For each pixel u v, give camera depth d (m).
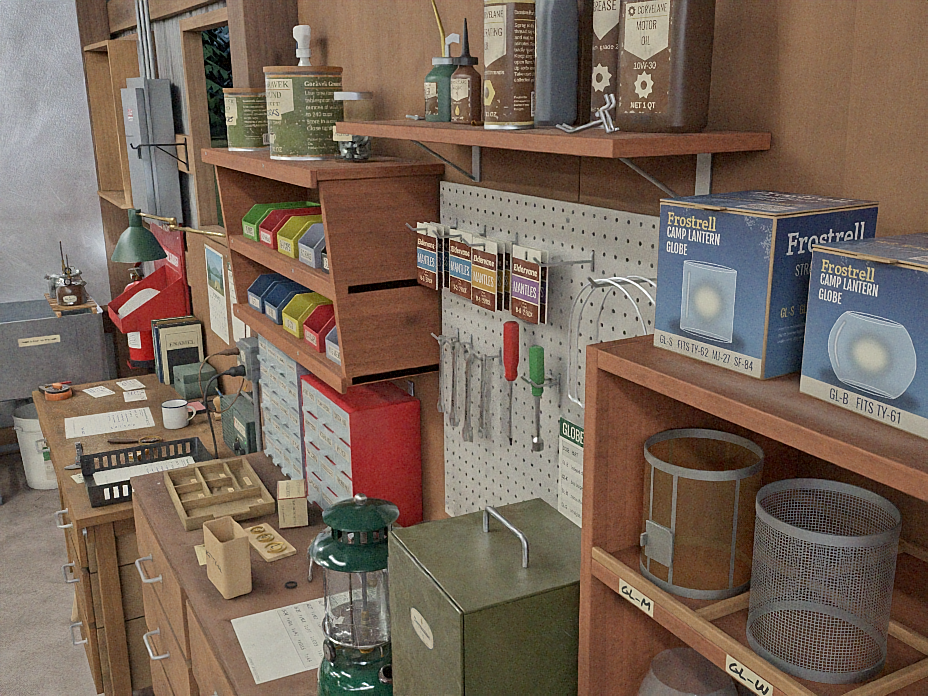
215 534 1.832
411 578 1.111
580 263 1.305
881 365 0.672
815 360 0.729
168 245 4.047
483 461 1.694
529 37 1.157
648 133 1.041
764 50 1.026
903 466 0.606
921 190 0.885
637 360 0.843
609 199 1.300
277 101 1.805
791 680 0.726
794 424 0.681
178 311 3.898
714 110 1.103
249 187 2.283
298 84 1.783
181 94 3.657
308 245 1.934
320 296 2.117
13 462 4.853
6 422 4.962
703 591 0.860
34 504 4.354
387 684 1.358
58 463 2.871
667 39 1.007
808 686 0.738
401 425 1.946
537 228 1.430
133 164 3.864
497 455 1.644
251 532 2.006
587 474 0.925
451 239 1.581
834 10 0.942
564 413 1.435
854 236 0.801
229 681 1.563
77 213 4.753
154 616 2.246
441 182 1.687
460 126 1.311
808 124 0.988
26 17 4.452
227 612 1.722
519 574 1.063
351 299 1.698
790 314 0.780
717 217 0.794
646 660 1.016
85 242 4.803
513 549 1.121
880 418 0.679
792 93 1.000
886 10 0.892
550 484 1.501
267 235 2.098
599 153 0.950
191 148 3.480
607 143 0.937
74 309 4.727
